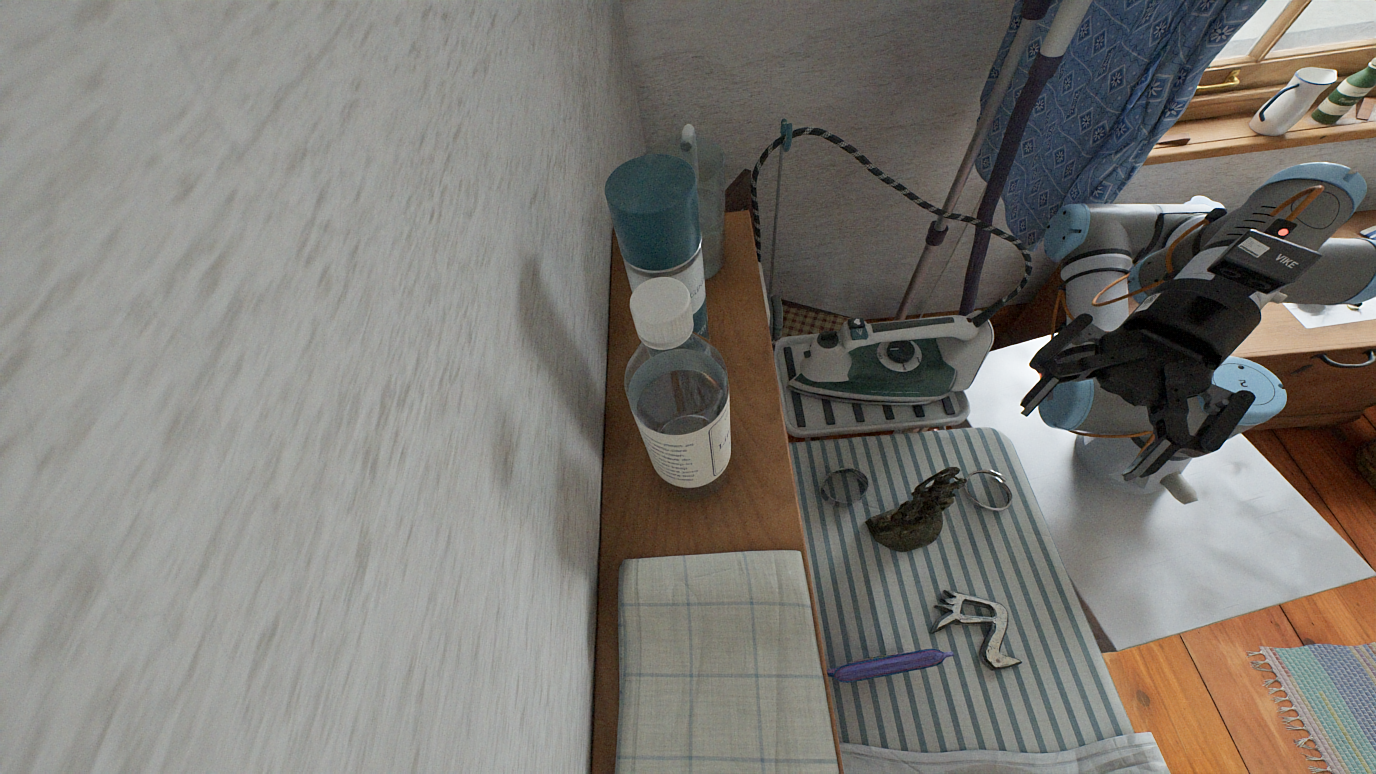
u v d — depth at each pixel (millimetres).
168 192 97
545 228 335
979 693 585
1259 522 682
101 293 85
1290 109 1115
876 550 678
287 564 116
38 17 80
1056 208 856
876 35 962
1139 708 1237
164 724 89
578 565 343
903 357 738
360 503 141
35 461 75
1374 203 1362
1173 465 664
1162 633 632
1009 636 609
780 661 336
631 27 935
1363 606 1286
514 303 269
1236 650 1272
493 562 219
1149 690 1253
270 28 125
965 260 1494
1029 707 572
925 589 647
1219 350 391
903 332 694
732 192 1087
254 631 107
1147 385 413
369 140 159
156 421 92
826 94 1055
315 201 135
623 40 880
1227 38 571
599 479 424
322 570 126
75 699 77
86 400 82
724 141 1139
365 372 148
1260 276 345
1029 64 901
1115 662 1290
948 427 1666
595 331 458
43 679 74
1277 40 1092
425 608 167
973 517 684
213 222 106
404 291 171
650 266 309
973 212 1308
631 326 509
